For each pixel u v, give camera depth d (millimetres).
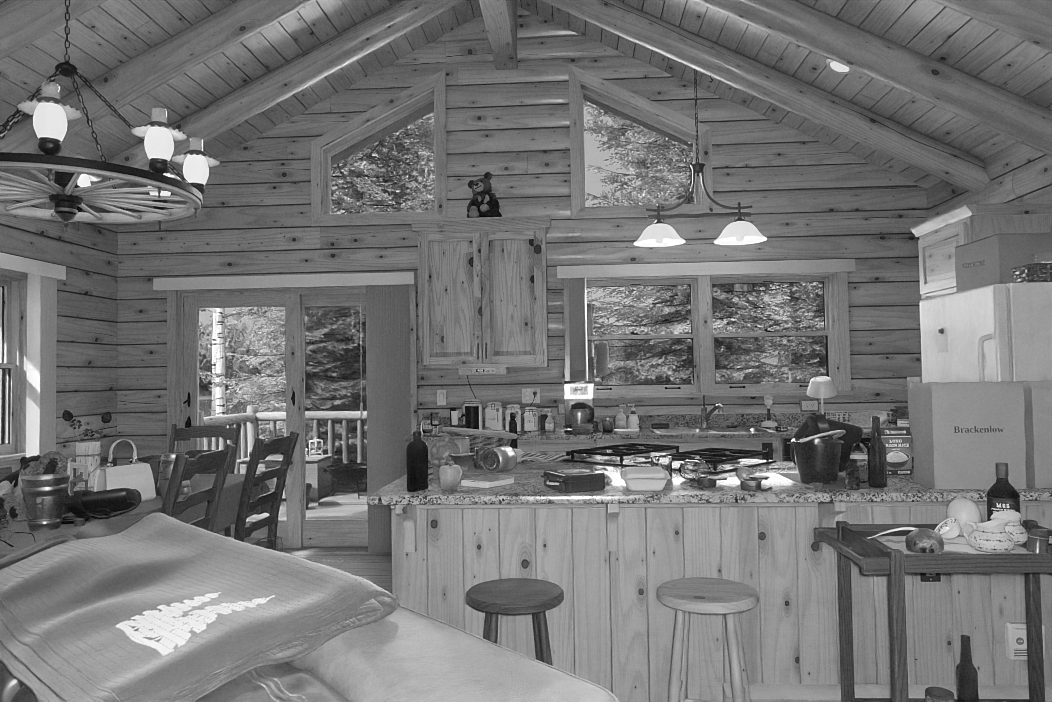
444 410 5989
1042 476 2626
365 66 5953
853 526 2531
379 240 6060
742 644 2630
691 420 5827
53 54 4189
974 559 2098
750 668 2807
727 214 5333
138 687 852
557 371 5930
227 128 5407
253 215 6130
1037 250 3726
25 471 3254
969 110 4212
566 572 2861
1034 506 2765
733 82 5168
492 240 5689
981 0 3376
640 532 2850
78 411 5669
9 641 1123
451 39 6099
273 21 4531
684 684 2696
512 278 5655
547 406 5946
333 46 5282
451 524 2895
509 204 6006
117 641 1006
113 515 3228
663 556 2841
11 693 1108
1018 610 2755
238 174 6147
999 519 2226
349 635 995
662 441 5286
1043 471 2626
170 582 1237
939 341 3986
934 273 4660
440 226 5709
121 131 5178
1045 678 2741
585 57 6035
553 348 5939
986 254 3835
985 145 4850
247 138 6109
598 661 2842
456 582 2886
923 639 2772
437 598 2888
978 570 2096
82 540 1488
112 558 1321
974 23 3808
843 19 4271
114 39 4313
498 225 5684
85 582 1248
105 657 962
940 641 2768
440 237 5699
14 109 4450
